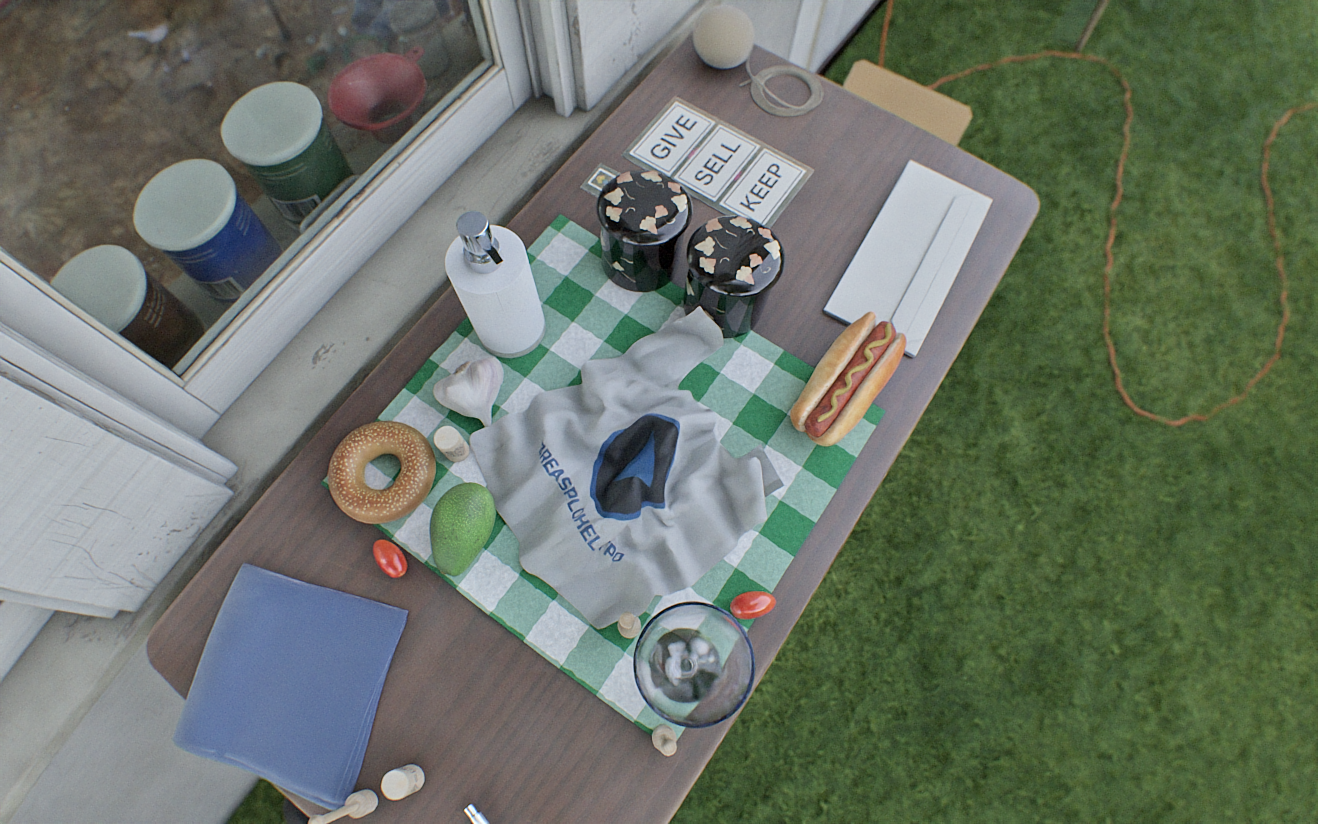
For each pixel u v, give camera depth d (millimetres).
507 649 648
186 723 603
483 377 683
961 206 815
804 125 866
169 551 681
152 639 646
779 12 1322
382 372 746
